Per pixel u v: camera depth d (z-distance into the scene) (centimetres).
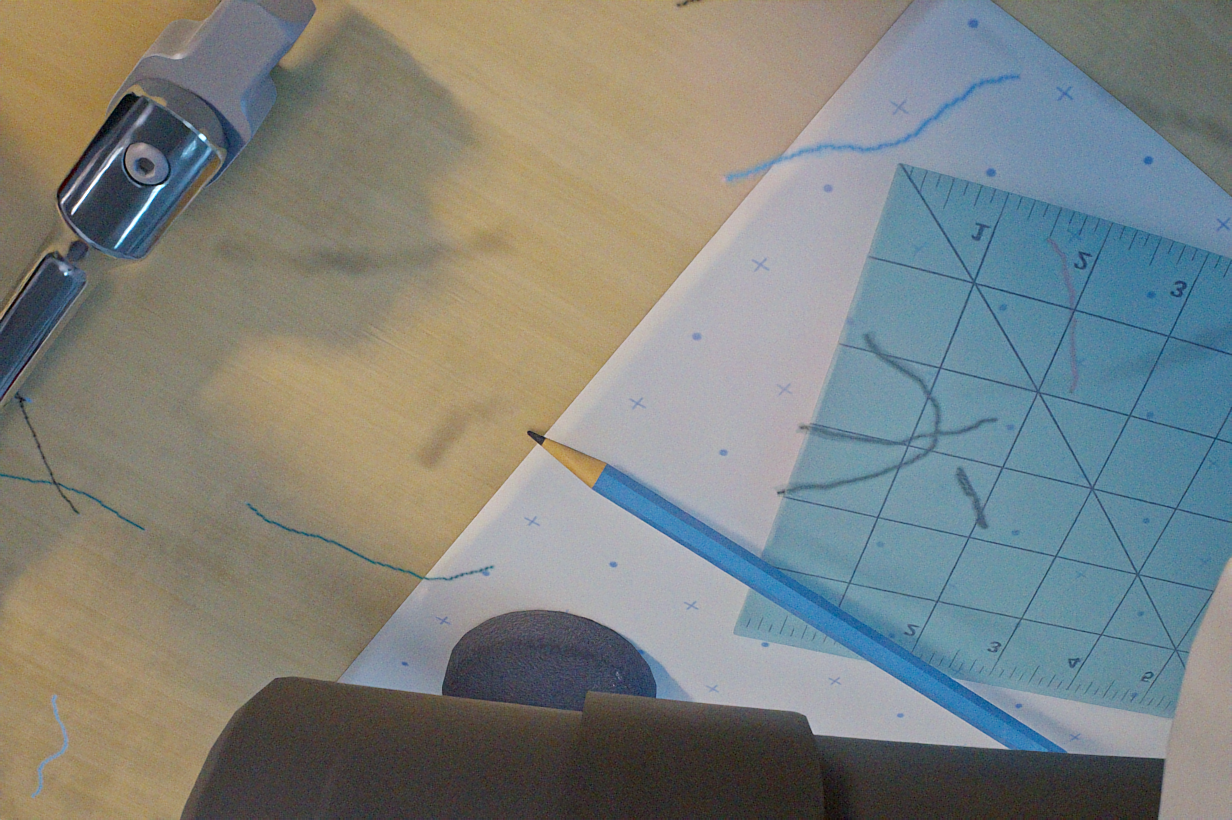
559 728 7.5
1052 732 42.0
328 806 6.7
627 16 29.0
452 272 34.1
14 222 34.9
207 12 30.2
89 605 44.8
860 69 28.9
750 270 32.8
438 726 7.4
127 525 41.9
